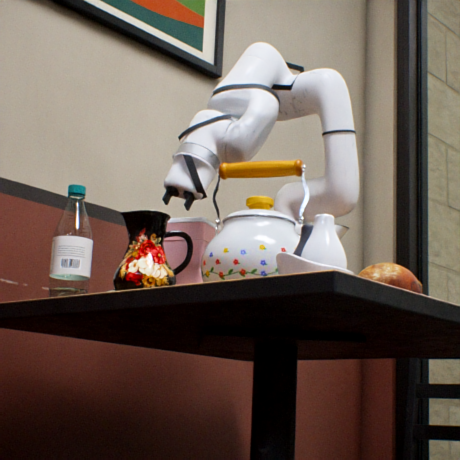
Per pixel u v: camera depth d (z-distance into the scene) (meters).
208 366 2.100
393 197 2.648
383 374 2.551
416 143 2.699
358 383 2.578
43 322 1.461
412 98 2.711
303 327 1.376
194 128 1.516
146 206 2.001
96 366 1.840
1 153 1.718
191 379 2.051
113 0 1.975
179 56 2.106
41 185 1.783
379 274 1.284
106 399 1.851
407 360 2.530
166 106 2.087
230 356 1.960
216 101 1.577
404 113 2.698
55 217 1.801
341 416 2.494
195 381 2.060
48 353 1.751
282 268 1.166
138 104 2.017
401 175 2.662
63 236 1.514
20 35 1.784
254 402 1.520
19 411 1.685
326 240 1.141
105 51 1.957
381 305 1.117
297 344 1.510
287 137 2.443
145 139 2.022
